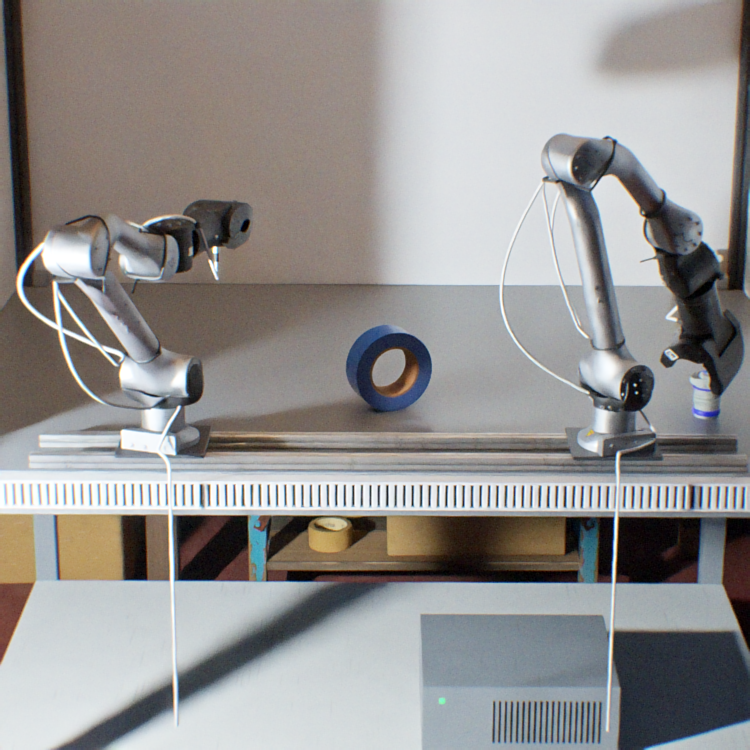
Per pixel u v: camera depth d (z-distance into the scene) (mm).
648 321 3740
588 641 3550
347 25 3827
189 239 2956
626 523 5058
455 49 3841
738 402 3287
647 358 3517
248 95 3869
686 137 3891
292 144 3898
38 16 3824
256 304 3841
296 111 3878
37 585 4096
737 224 3913
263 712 3568
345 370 3444
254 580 4470
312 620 3940
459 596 4052
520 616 3650
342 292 3926
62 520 4645
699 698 3627
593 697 3384
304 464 2976
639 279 3978
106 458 2974
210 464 2976
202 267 3974
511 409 3248
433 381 3387
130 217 3943
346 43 3838
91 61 3850
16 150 3875
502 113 3878
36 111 3880
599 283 2901
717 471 2978
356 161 3908
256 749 3438
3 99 3800
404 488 2945
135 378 2970
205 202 3131
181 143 3898
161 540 4466
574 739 3407
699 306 3020
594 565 4465
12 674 3708
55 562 4109
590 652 3508
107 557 4680
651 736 3488
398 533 4476
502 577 4730
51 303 3842
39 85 3865
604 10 3817
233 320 3735
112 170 3915
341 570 4766
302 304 3842
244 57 3847
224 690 3650
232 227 3083
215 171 3915
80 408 3244
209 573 4746
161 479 2945
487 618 3641
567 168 2803
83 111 3880
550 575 4743
